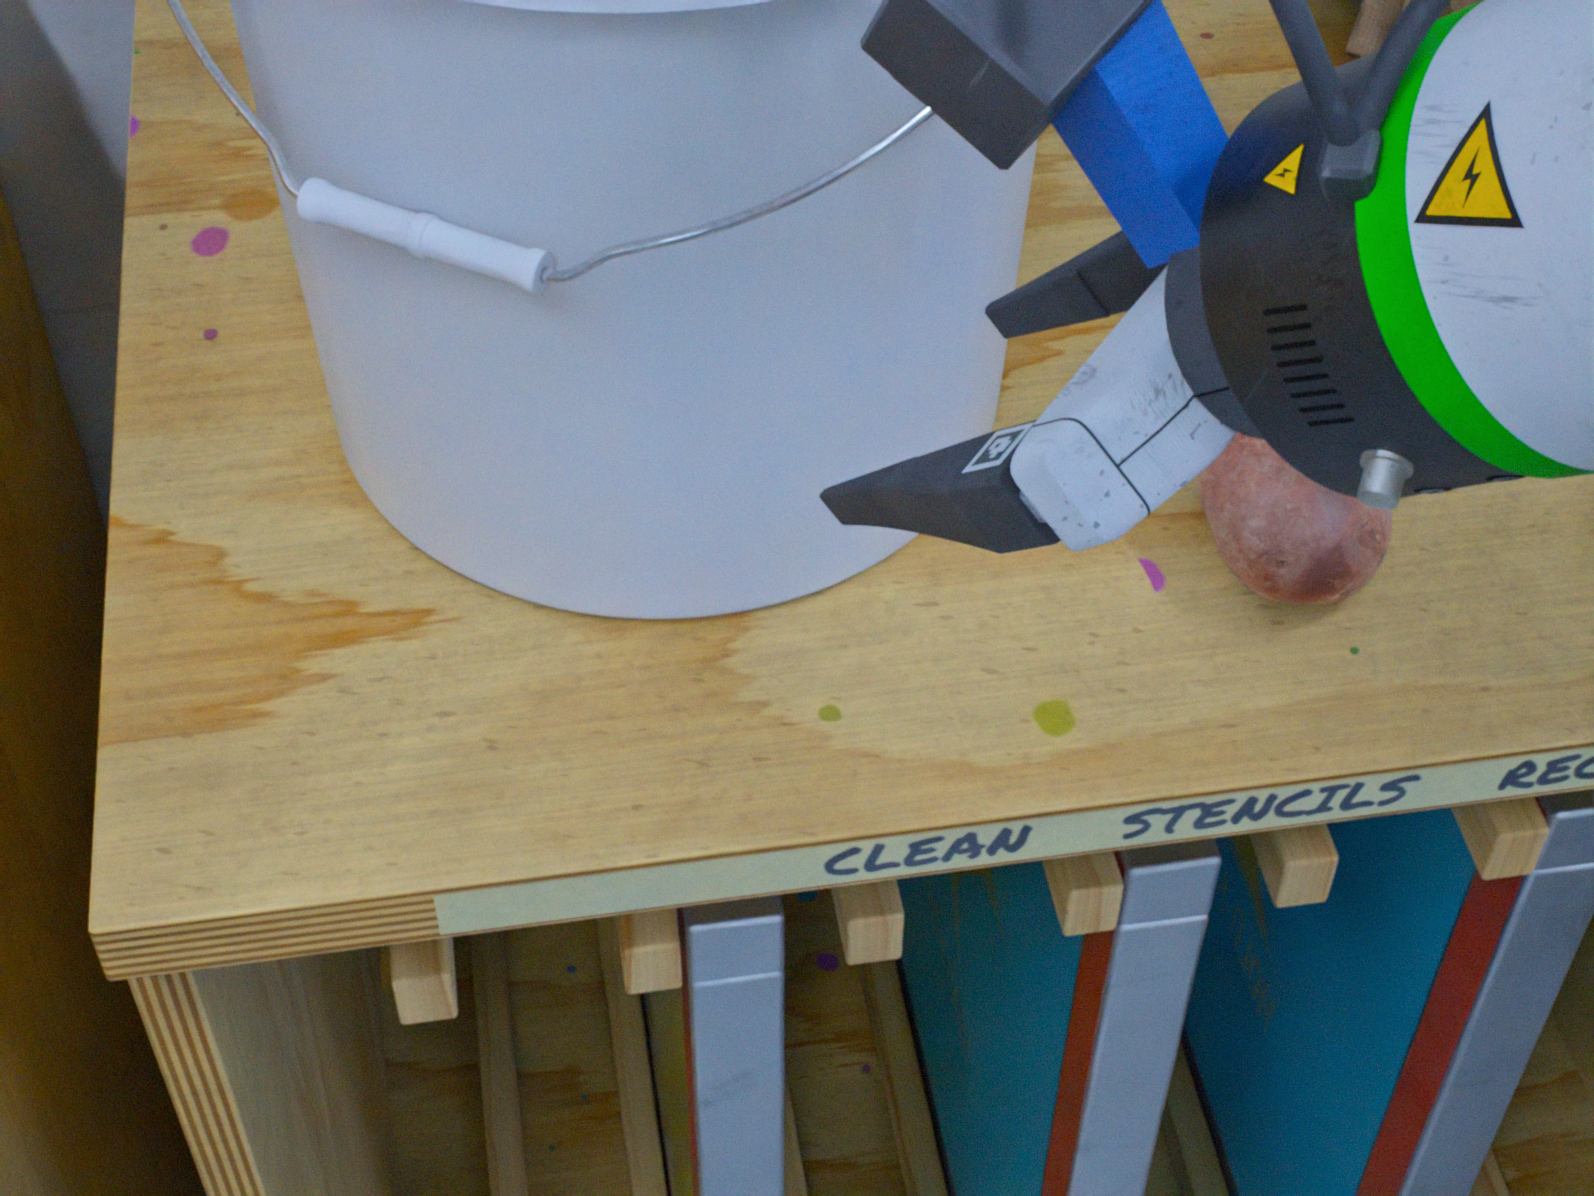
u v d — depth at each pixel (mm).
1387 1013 1141
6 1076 1035
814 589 847
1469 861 1016
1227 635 840
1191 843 914
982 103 534
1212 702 819
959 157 735
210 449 902
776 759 801
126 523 875
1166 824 804
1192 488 890
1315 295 495
